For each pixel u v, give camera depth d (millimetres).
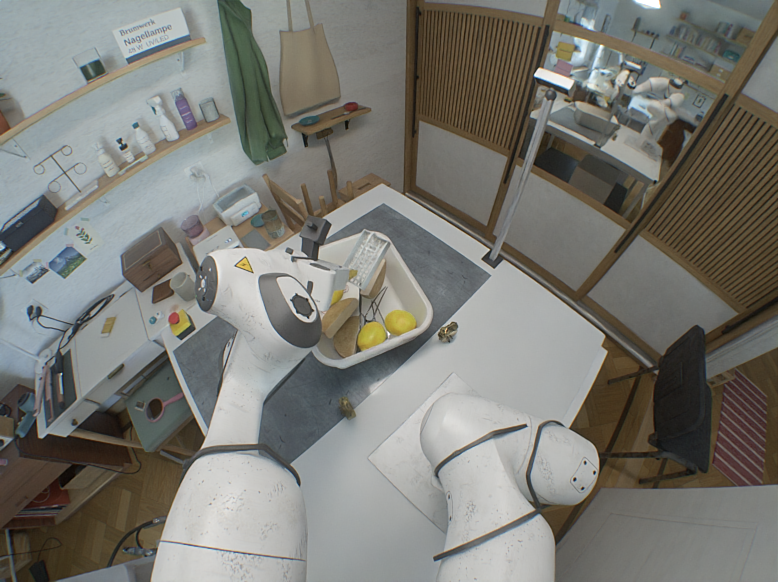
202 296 302
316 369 735
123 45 462
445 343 779
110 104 619
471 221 2051
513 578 145
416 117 1769
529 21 878
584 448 272
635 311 1374
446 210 2181
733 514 392
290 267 389
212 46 750
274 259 370
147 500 1052
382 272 848
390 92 1541
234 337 316
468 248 983
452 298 860
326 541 492
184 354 750
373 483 574
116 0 430
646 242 1120
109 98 605
